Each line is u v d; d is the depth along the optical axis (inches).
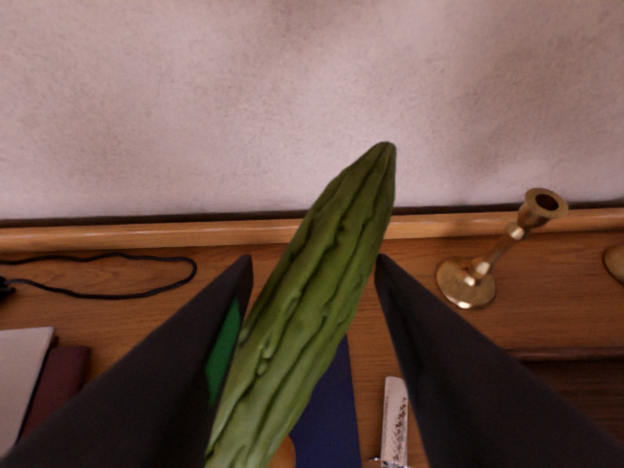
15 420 13.56
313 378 4.53
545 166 18.09
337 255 4.52
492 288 18.67
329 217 4.74
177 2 10.53
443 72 13.09
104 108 13.50
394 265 4.64
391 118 14.79
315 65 12.53
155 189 17.70
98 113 13.67
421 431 3.00
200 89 13.06
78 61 11.87
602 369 16.46
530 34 12.06
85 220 19.56
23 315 17.49
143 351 2.91
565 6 11.34
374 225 4.83
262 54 12.06
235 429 4.23
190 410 2.58
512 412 2.22
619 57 13.02
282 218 20.61
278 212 20.07
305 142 15.64
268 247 20.32
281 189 18.33
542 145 16.76
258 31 11.40
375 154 5.43
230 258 19.80
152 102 13.40
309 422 14.88
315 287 4.40
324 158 16.58
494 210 21.31
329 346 4.57
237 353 4.55
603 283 19.52
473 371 2.60
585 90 14.20
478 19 11.52
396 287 4.03
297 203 19.46
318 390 15.64
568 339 17.55
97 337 16.94
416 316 3.39
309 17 11.13
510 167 17.98
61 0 10.29
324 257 4.58
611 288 19.35
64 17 10.68
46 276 18.80
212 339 3.20
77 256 19.59
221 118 14.24
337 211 4.77
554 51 12.65
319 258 4.58
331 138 15.53
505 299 18.77
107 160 15.81
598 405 15.52
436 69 12.97
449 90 13.79
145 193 17.92
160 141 15.06
